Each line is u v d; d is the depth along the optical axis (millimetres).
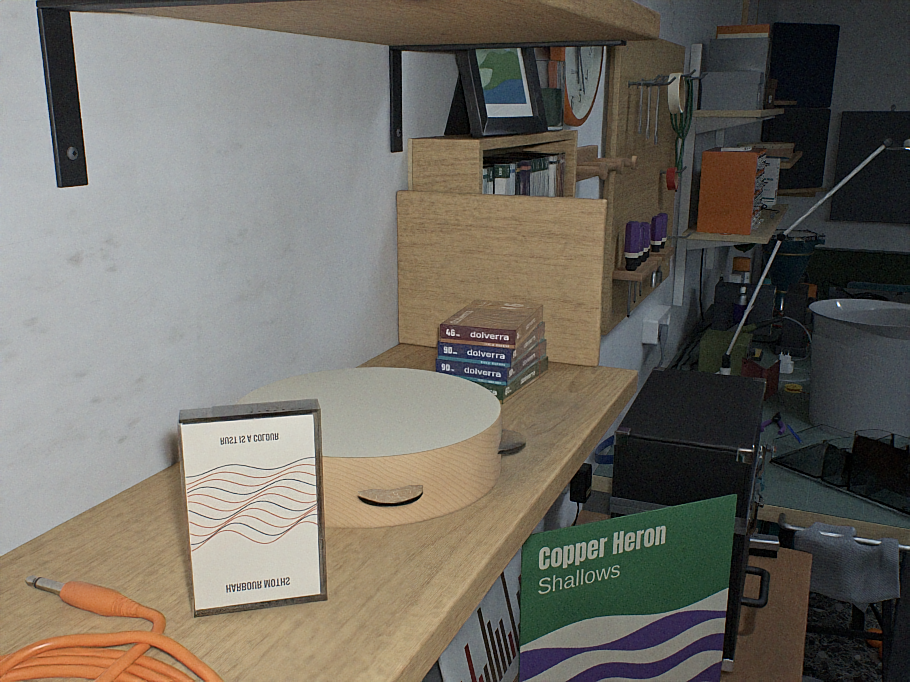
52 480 561
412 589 491
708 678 1222
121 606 457
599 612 1117
